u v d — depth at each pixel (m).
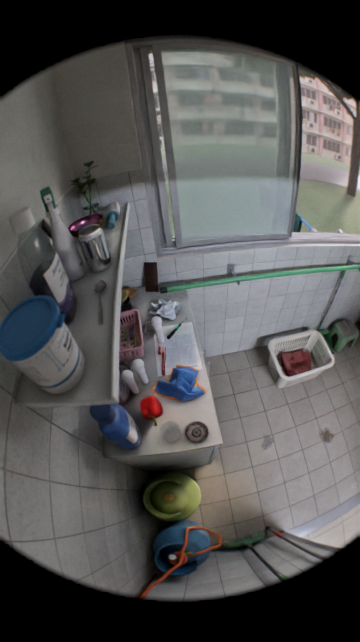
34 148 0.429
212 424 0.747
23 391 0.349
